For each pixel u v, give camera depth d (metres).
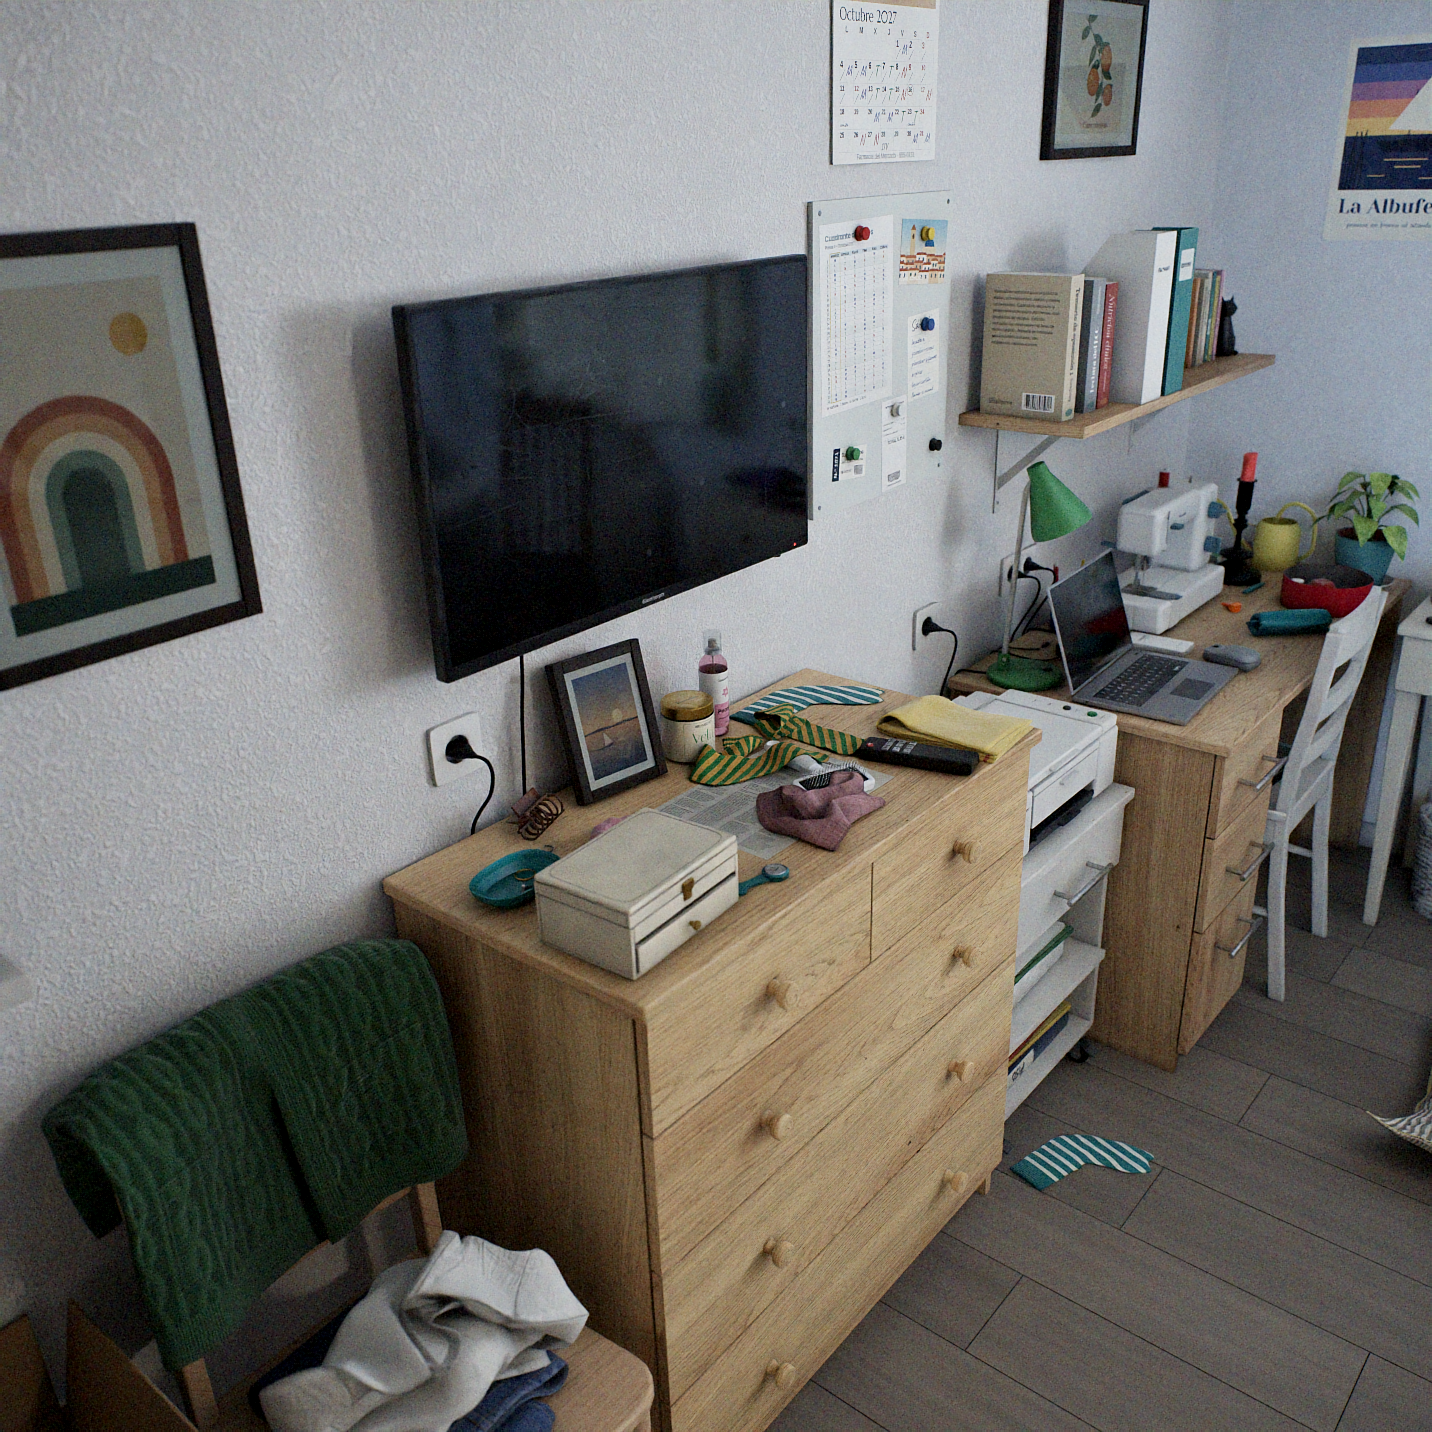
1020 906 2.214
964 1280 2.200
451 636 1.557
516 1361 1.483
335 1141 1.516
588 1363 1.539
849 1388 2.016
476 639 1.589
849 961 1.732
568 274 1.685
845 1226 1.914
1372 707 3.316
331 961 1.527
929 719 2.016
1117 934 2.645
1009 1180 2.408
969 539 2.669
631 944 1.413
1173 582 2.985
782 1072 1.664
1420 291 2.997
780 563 2.186
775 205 1.965
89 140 1.205
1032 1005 2.446
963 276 2.418
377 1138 1.570
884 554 2.431
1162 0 2.769
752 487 1.934
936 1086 2.045
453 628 1.557
